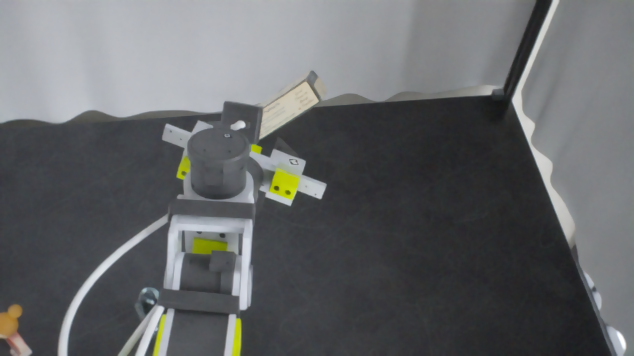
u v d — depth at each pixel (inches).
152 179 51.38
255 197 33.14
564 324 47.25
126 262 47.57
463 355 45.56
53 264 47.12
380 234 50.13
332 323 46.16
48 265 47.05
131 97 53.06
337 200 51.47
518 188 53.18
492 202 52.31
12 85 50.80
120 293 46.30
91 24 47.22
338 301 47.05
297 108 36.69
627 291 44.57
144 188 50.91
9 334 40.28
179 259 28.67
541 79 53.99
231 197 30.01
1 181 50.41
